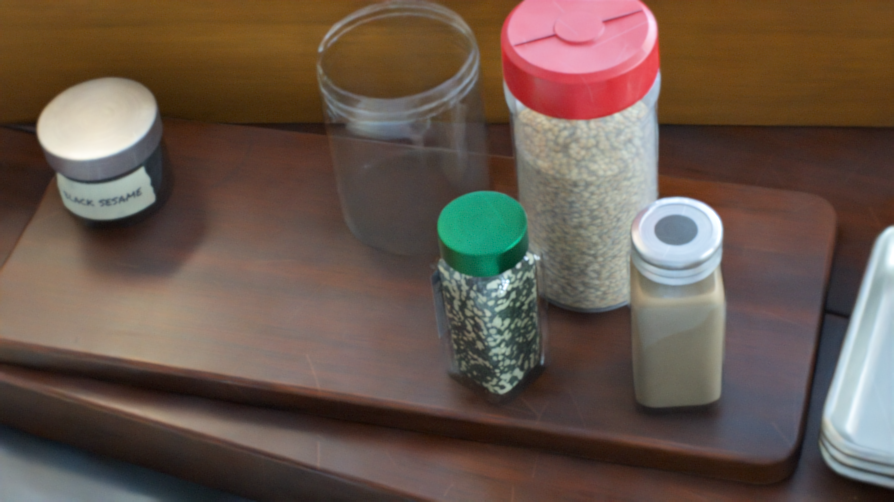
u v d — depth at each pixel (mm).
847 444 799
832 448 809
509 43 793
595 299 881
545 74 778
